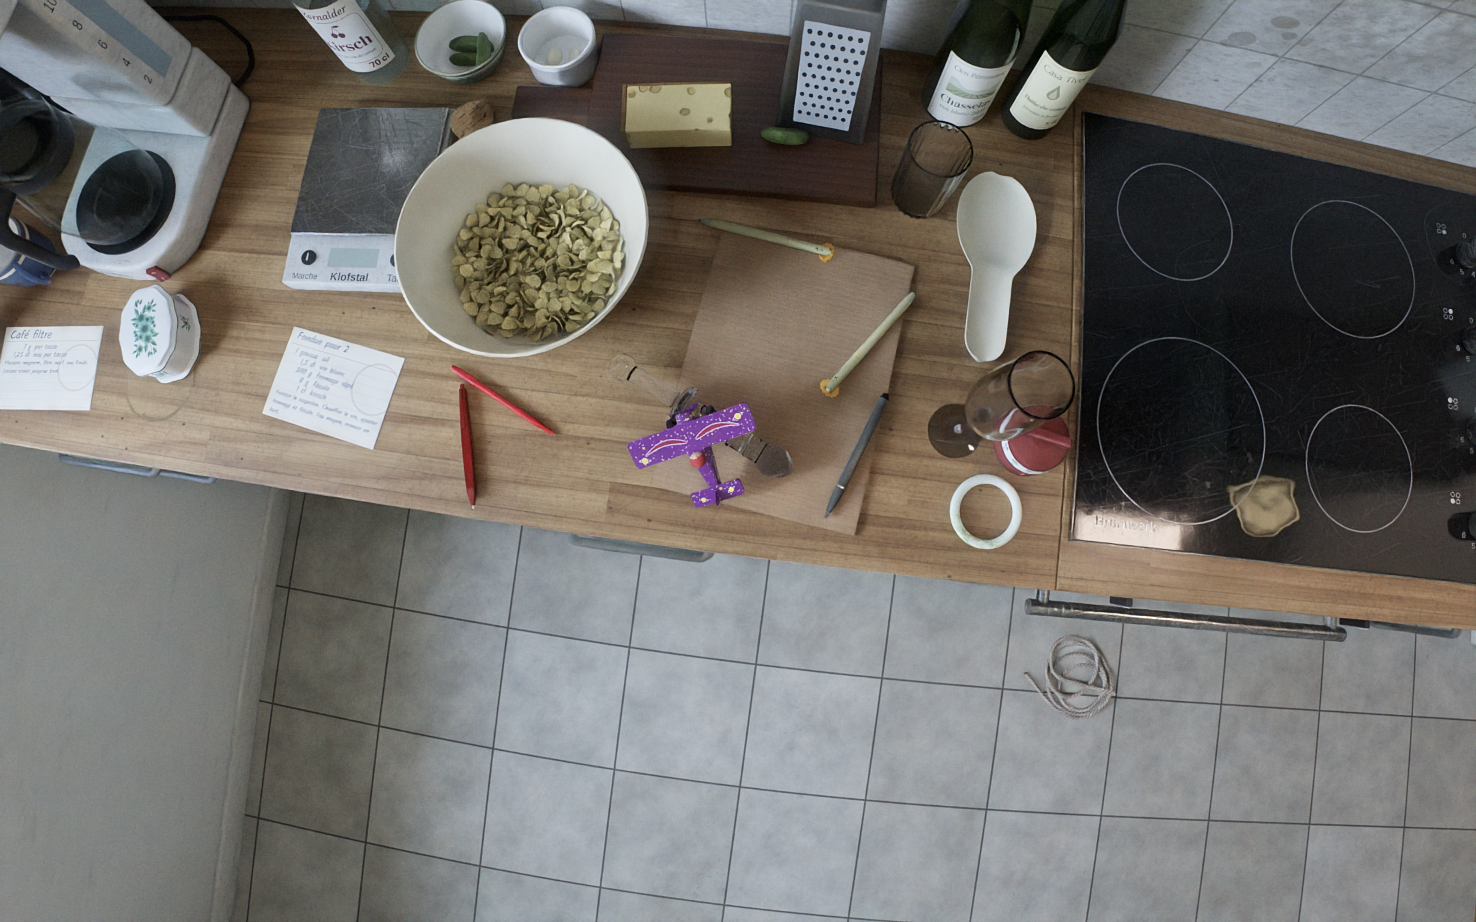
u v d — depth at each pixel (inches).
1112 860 57.65
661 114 26.18
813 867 57.59
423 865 57.21
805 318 26.99
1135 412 26.54
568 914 56.80
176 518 48.12
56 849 39.06
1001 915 56.99
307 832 57.42
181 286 27.28
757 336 26.87
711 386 26.60
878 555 25.96
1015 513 25.91
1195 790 58.51
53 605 38.34
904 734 59.27
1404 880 57.18
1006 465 25.93
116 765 43.72
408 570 60.86
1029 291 27.43
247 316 27.10
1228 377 26.78
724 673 59.93
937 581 61.12
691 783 58.57
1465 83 23.89
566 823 57.95
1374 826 57.93
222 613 54.01
